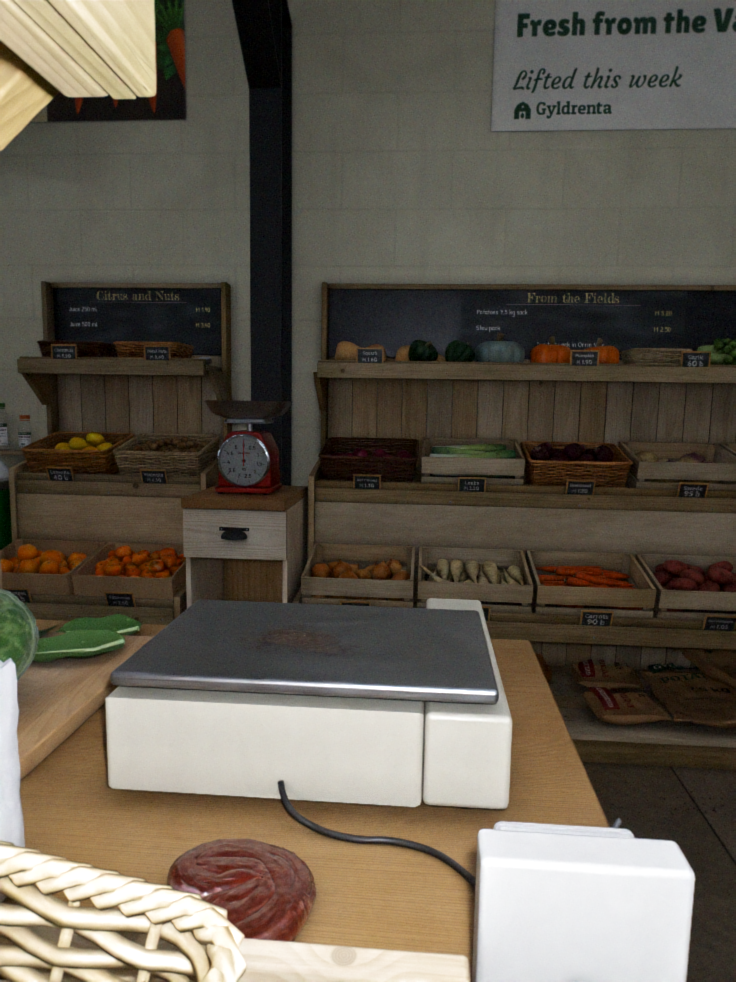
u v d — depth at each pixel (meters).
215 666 0.628
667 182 2.741
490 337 2.851
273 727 0.602
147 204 2.912
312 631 0.730
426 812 0.617
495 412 2.893
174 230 2.917
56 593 2.466
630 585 2.432
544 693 0.879
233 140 2.851
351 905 0.500
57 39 0.202
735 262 2.759
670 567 2.428
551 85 2.724
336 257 2.879
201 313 2.933
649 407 2.841
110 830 0.583
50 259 2.975
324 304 2.835
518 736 0.763
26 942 0.263
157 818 0.601
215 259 2.919
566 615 2.322
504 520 2.608
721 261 2.763
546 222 2.796
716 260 2.764
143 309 2.950
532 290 2.814
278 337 2.732
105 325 2.972
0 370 3.056
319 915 0.490
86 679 0.844
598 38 2.689
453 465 2.611
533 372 2.577
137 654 0.655
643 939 0.360
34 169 2.931
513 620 2.331
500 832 0.385
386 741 0.595
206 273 2.930
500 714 0.590
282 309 2.910
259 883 0.497
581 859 0.363
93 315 2.971
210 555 2.376
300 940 0.467
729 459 2.646
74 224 2.947
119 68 0.219
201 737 0.608
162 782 0.617
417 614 0.796
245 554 2.365
